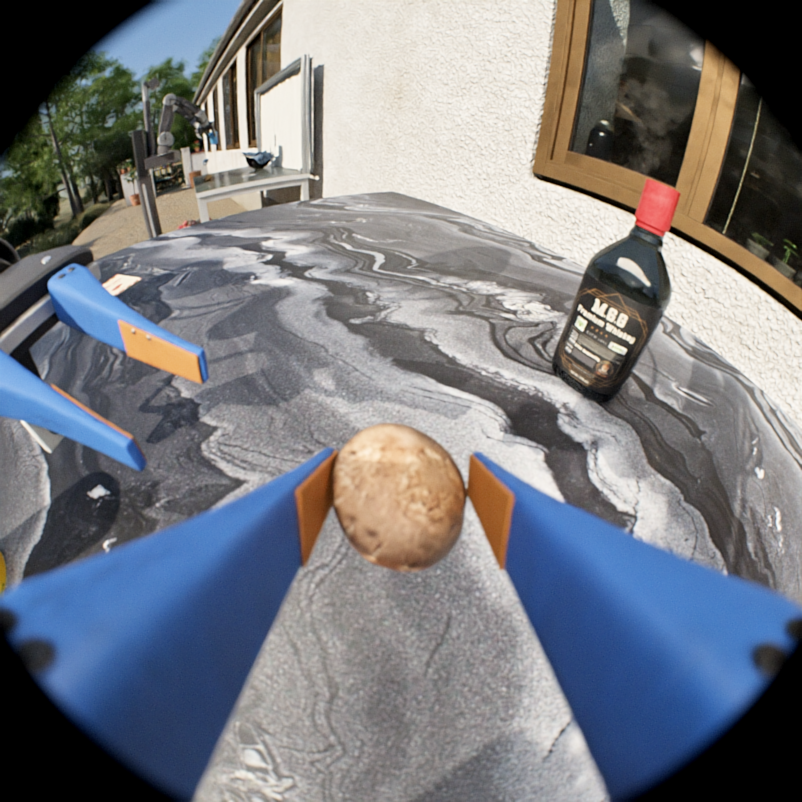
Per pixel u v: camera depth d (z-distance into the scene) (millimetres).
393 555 81
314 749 105
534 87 630
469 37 658
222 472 230
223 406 279
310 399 293
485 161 904
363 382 314
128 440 76
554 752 102
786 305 405
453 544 92
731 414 321
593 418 299
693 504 224
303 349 346
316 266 510
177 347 104
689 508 222
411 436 100
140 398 276
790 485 228
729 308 503
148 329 102
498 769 98
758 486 233
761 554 174
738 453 269
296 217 753
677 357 407
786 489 225
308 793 83
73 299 95
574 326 293
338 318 394
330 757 103
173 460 231
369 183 1463
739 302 476
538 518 53
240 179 1707
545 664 145
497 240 691
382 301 431
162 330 104
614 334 260
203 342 347
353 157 1473
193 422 262
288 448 253
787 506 207
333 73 1262
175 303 416
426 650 155
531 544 54
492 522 76
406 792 89
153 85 1145
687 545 196
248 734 105
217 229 699
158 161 1465
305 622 161
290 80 1535
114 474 211
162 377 300
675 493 234
